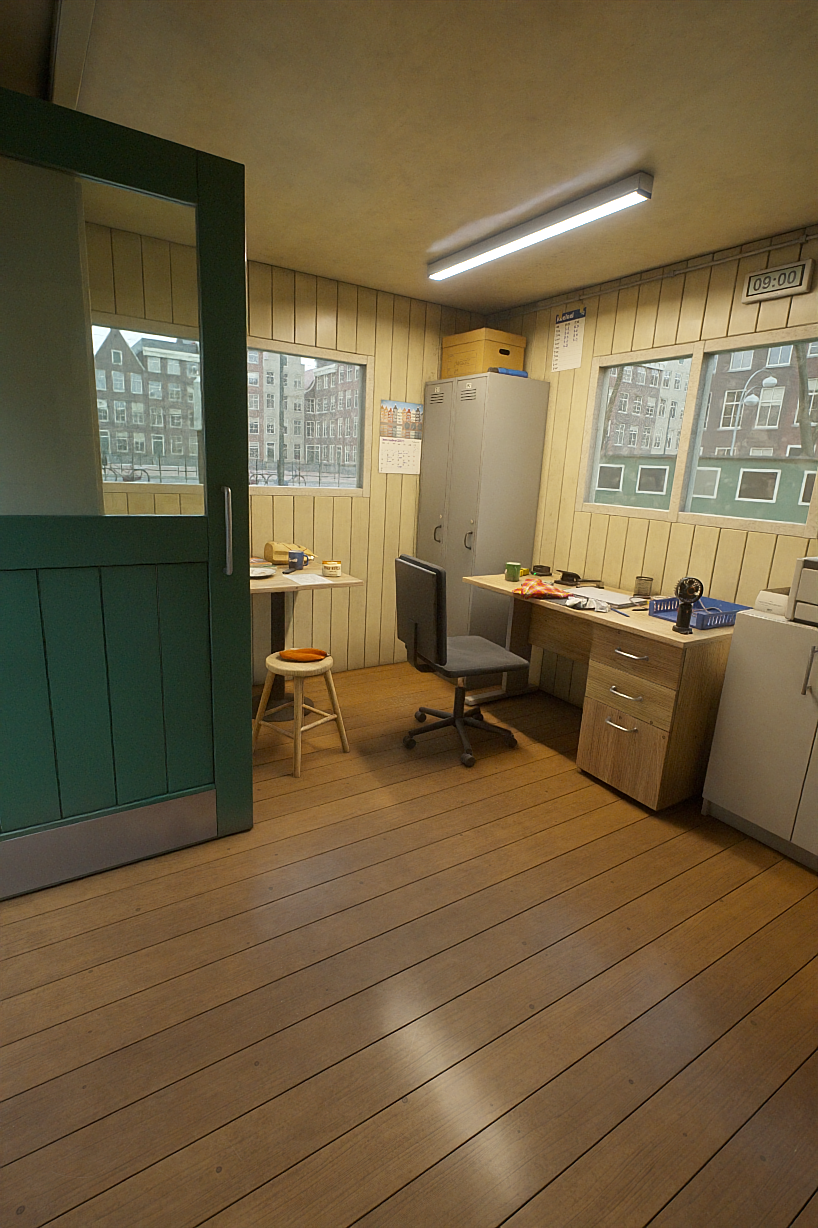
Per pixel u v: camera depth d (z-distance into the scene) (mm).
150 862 1922
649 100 1532
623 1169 1138
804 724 1999
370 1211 1057
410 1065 1314
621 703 2405
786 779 2063
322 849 2031
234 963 1555
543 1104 1247
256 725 2627
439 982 1530
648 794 2334
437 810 2297
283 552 3168
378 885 1871
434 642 2496
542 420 3380
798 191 1965
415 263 2854
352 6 1269
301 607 3511
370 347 3374
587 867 2009
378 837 2112
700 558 2695
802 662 1987
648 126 1646
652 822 2292
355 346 3324
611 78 1455
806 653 1974
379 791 2410
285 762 2602
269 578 2827
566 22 1283
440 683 3652
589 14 1257
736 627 2164
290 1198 1066
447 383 3416
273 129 1758
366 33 1346
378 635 3855
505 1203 1075
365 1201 1068
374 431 3507
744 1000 1524
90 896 1763
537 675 3644
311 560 3477
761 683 2106
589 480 3226
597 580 3049
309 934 1663
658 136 1691
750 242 2451
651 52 1360
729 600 2601
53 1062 1281
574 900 1850
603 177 1939
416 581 2570
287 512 3330
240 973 1526
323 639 3641
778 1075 1334
